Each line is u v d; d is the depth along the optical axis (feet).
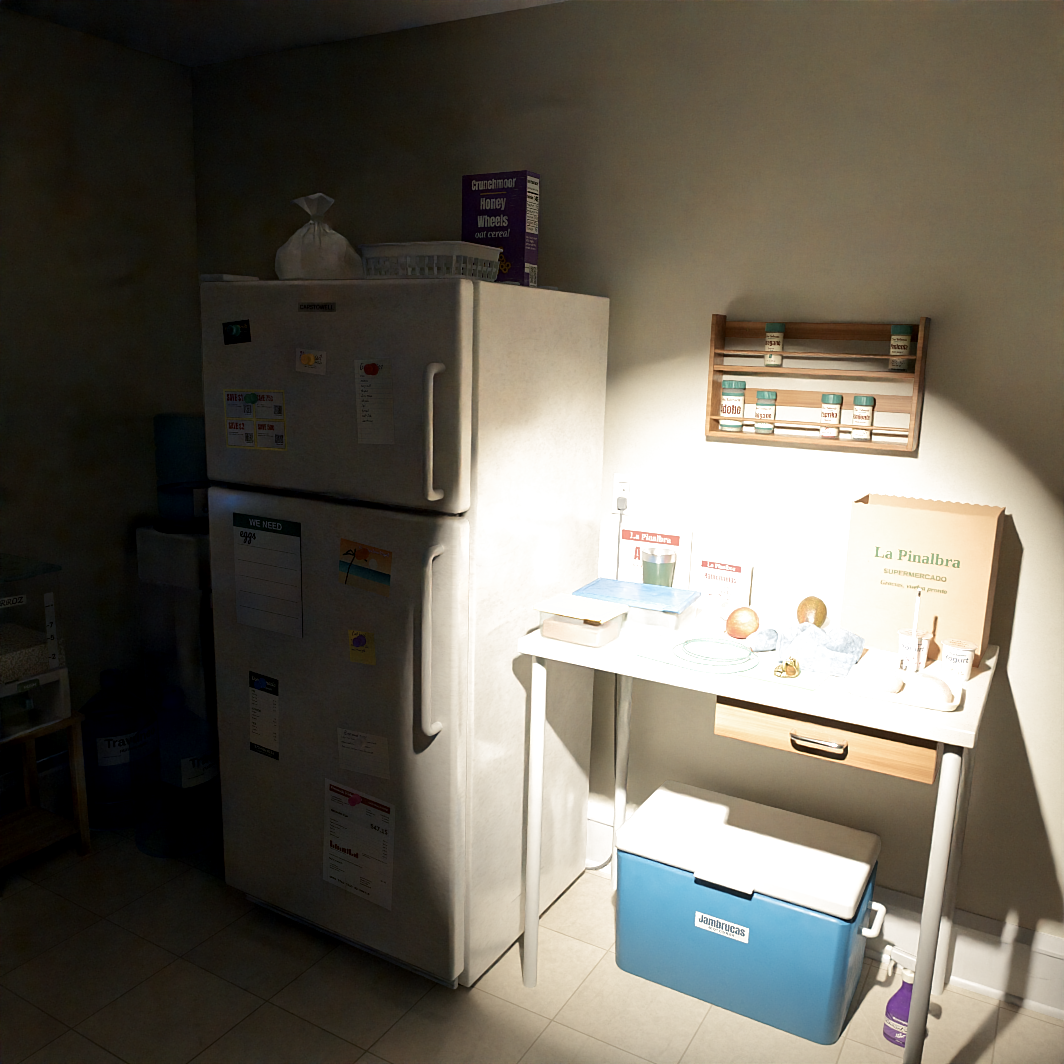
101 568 10.163
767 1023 7.152
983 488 7.040
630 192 8.053
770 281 7.584
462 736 6.792
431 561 6.379
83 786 9.105
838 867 7.079
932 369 7.086
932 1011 7.355
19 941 7.875
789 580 7.900
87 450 9.841
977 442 7.010
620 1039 6.979
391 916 7.315
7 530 9.185
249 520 7.379
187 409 10.901
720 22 7.451
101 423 9.946
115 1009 7.118
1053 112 6.433
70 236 9.375
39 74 8.886
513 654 7.303
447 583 6.519
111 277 9.832
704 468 8.118
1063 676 6.967
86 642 10.111
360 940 7.534
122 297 9.976
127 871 8.973
